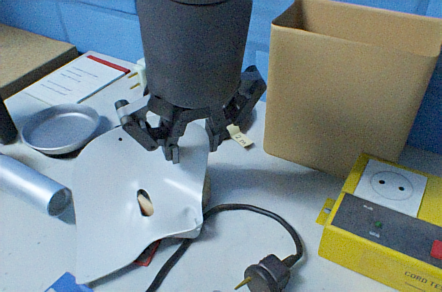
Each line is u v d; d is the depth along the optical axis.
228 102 0.388
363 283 0.373
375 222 0.359
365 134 0.419
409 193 0.387
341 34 0.454
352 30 0.445
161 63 0.262
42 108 0.599
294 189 0.463
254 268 0.346
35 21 0.772
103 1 0.644
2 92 0.634
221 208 0.437
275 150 0.496
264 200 0.452
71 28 0.729
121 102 0.327
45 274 0.388
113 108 0.594
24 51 0.716
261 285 0.346
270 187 0.467
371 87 0.383
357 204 0.378
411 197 0.383
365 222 0.362
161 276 0.378
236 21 0.236
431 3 0.408
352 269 0.378
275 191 0.462
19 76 0.652
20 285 0.380
